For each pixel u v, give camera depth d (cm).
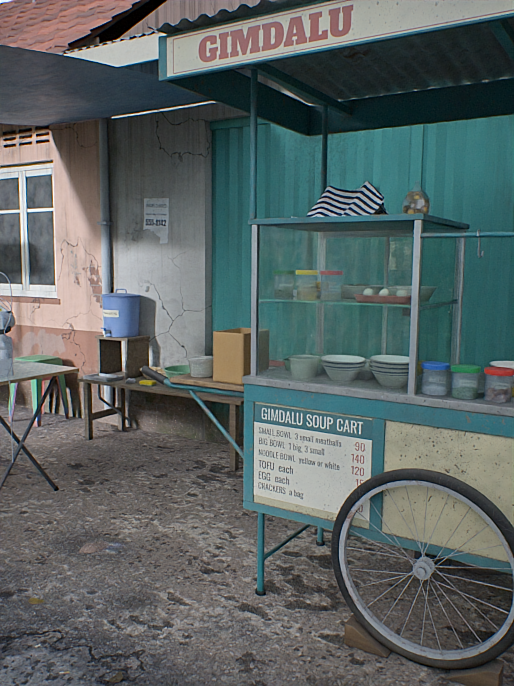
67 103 365.7
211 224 463.0
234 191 449.4
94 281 519.1
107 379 457.5
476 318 372.2
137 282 495.0
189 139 455.9
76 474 398.3
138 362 479.8
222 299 464.4
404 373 218.2
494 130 355.4
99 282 516.2
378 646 217.2
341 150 405.3
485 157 360.9
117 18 510.9
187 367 459.0
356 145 399.9
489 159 359.0
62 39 472.9
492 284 364.5
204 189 453.5
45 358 523.1
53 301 545.8
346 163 402.6
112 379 461.5
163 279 481.2
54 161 529.4
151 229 482.1
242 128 439.7
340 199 257.7
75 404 544.7
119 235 499.9
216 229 459.0
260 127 433.0
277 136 427.7
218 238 459.6
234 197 449.9
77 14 563.9
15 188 570.6
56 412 558.2
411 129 380.7
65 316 540.9
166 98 394.4
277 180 431.2
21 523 323.3
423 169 379.1
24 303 566.7
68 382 546.5
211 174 458.6
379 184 392.7
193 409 478.0
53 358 526.3
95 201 509.7
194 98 412.5
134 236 492.0
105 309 472.5
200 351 469.7
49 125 528.2
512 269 357.8
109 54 420.4
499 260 362.3
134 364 476.2
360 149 397.8
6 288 588.7
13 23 651.9
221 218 457.4
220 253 460.6
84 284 525.4
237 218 451.3
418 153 377.6
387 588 261.4
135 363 477.0
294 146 422.5
